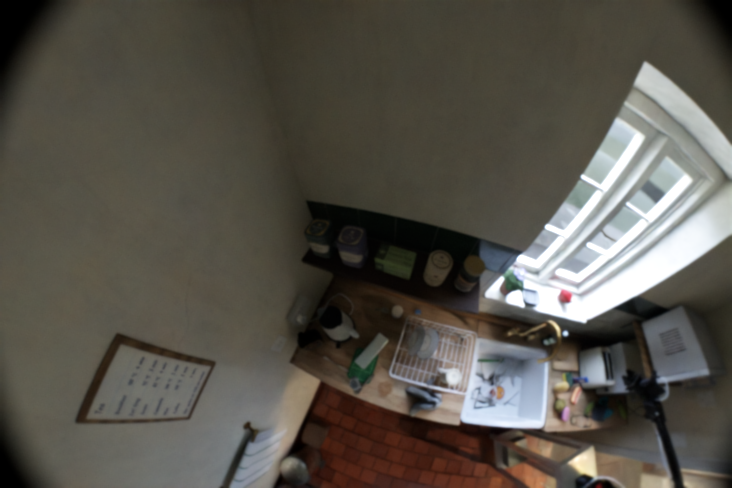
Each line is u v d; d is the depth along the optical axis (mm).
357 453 1017
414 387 733
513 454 698
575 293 667
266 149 422
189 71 131
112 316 111
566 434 621
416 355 835
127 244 141
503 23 107
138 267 167
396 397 707
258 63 251
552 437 550
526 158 283
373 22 171
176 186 217
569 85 127
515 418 628
